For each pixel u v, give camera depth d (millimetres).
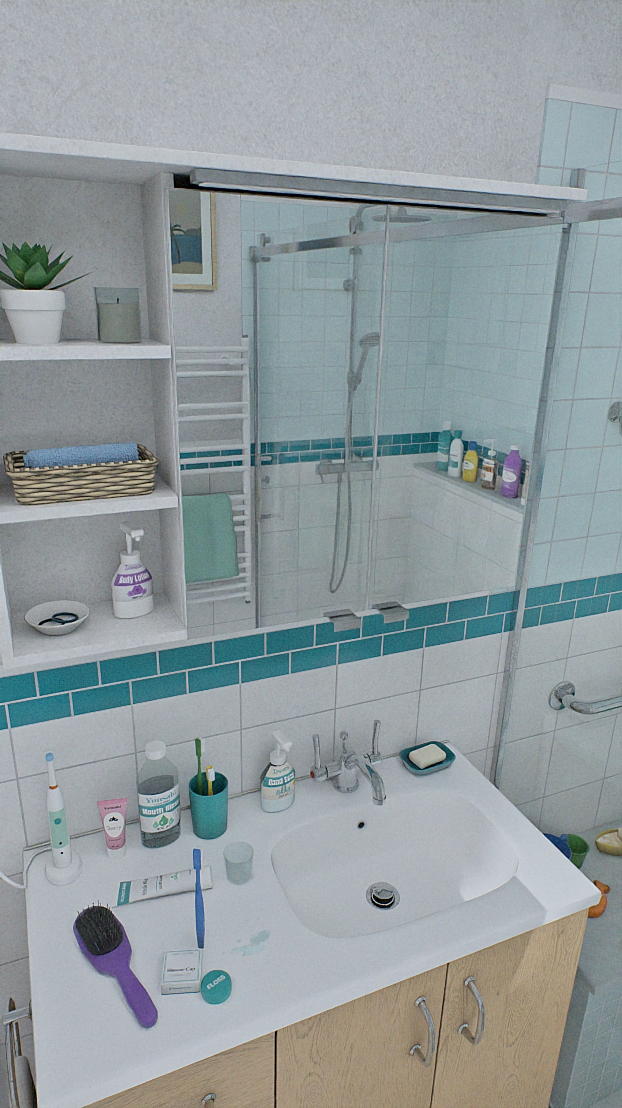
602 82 1215
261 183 866
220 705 1323
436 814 1449
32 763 1212
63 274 984
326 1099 1111
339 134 1074
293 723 1405
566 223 1225
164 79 960
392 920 1290
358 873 1386
